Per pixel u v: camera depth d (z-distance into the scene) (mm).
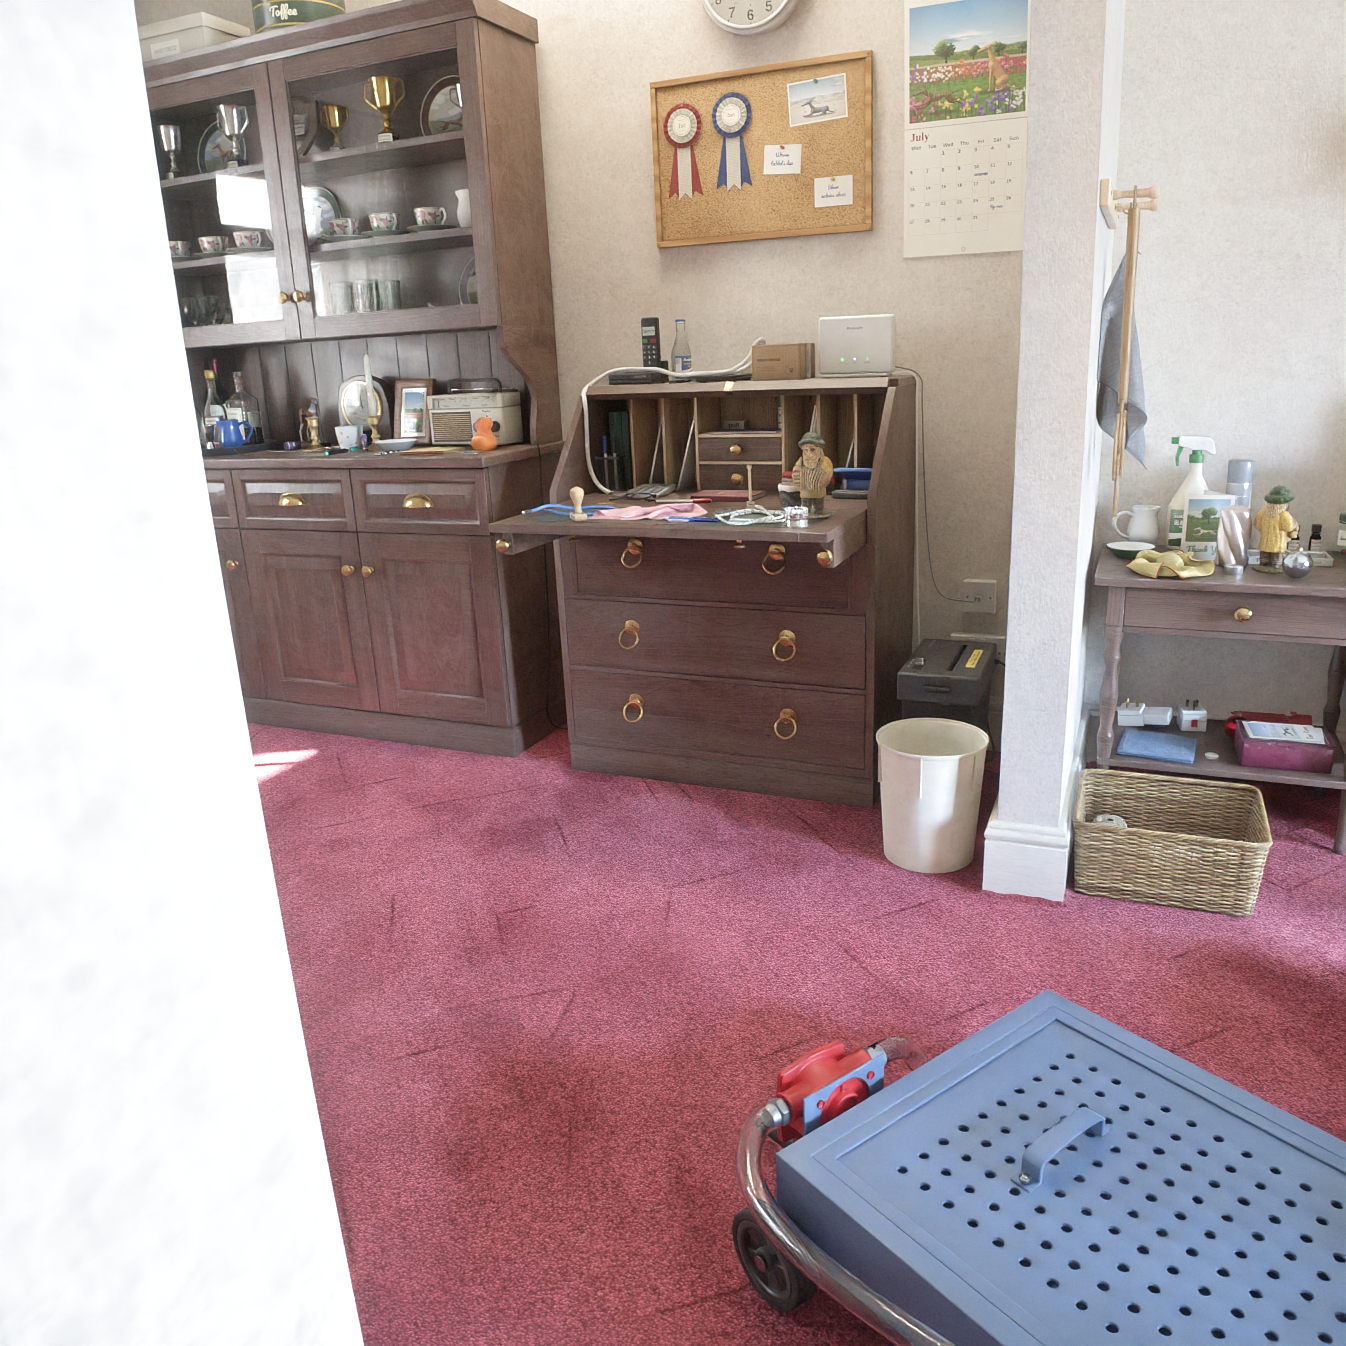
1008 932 2030
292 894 2301
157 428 117
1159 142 2357
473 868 2387
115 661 114
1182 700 2689
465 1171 1487
